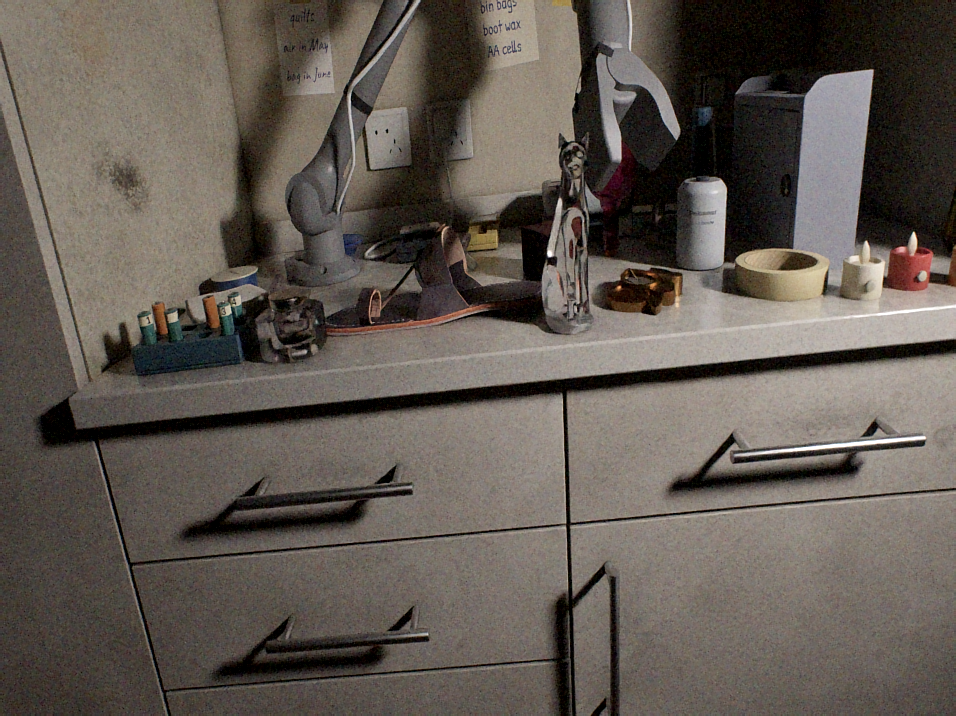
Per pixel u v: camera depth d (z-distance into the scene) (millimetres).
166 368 648
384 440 651
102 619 723
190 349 641
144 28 803
